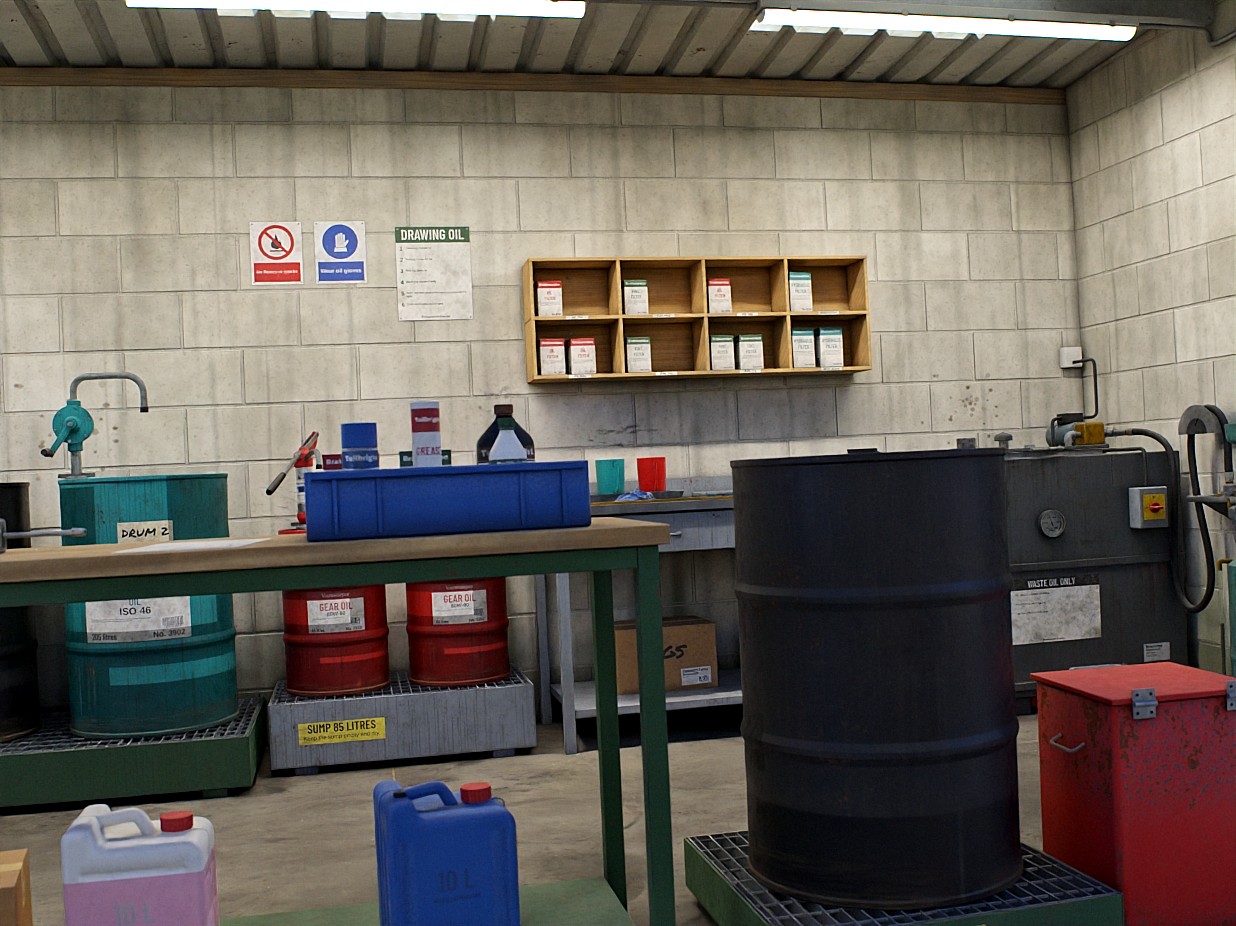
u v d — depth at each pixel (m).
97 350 4.725
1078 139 5.562
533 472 2.193
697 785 3.940
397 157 4.981
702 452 5.237
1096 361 5.515
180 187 4.800
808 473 2.395
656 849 2.163
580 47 4.974
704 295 5.040
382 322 4.960
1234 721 2.480
